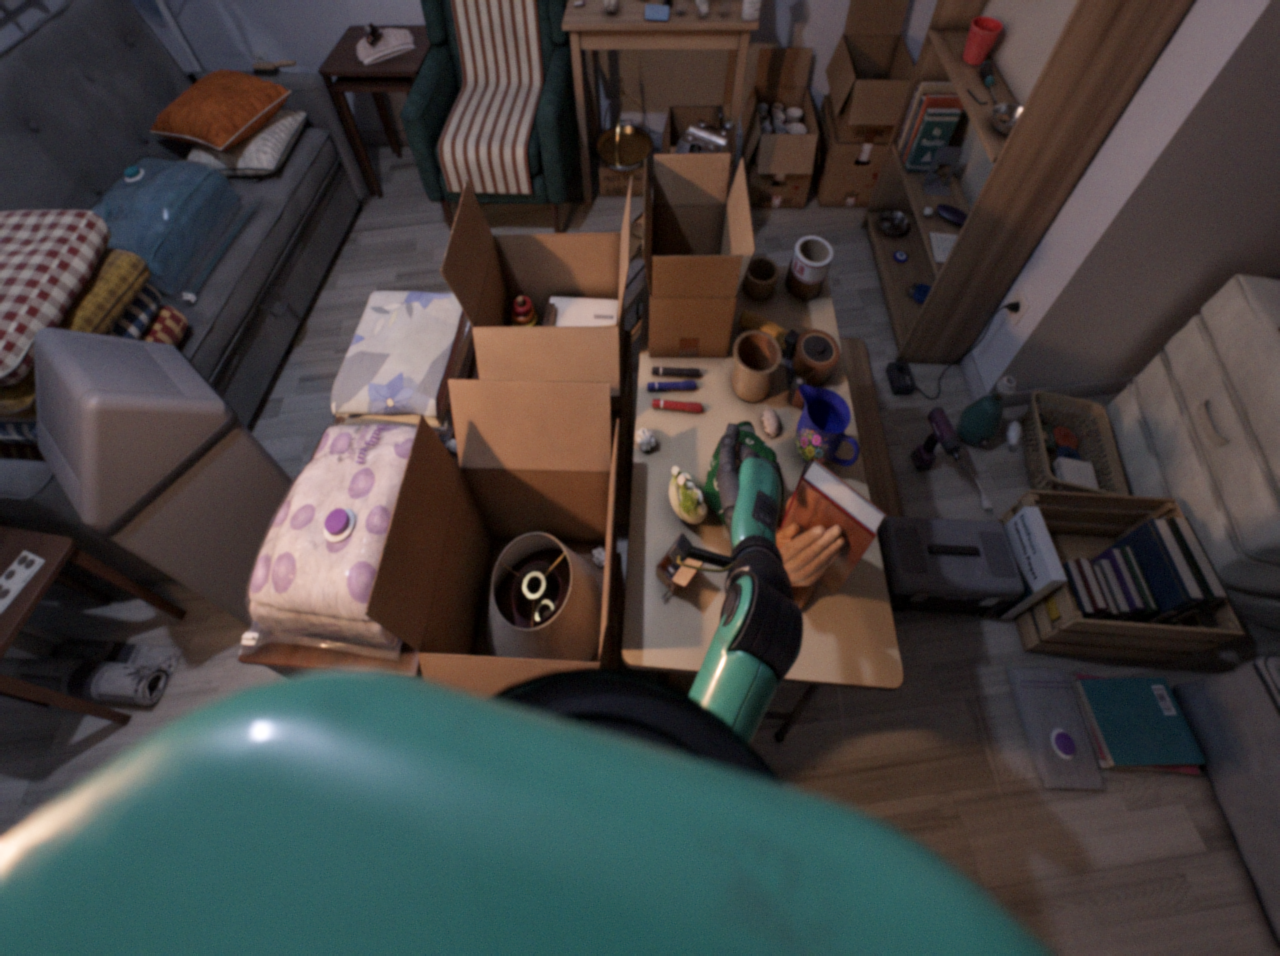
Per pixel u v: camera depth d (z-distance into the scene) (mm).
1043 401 1957
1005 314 1921
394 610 940
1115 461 1792
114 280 1523
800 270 1304
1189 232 1541
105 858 65
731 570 554
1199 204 1471
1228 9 1187
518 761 72
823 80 2733
